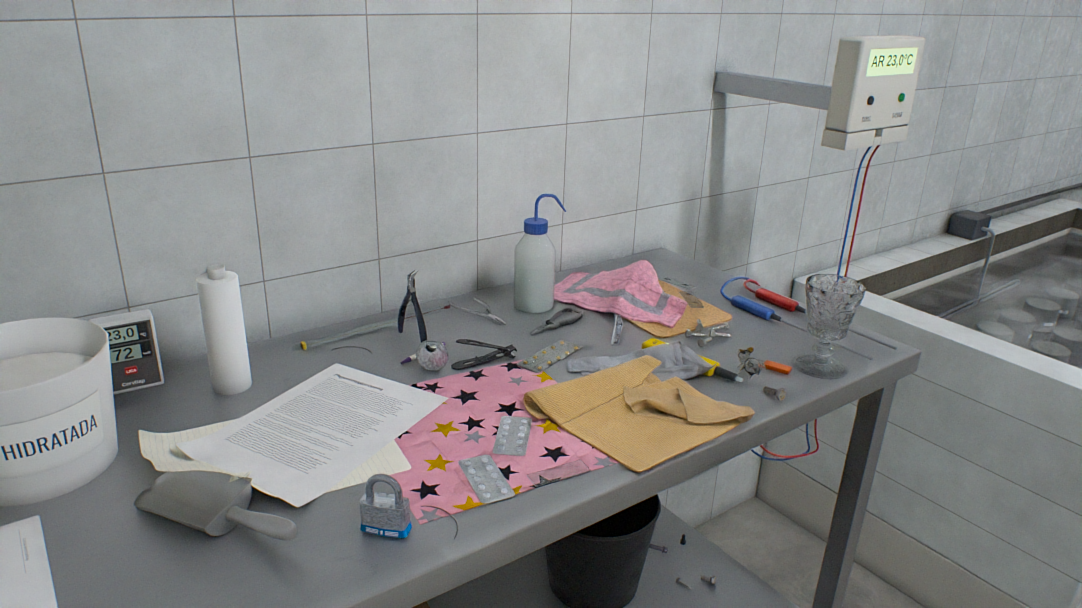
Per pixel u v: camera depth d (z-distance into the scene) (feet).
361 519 2.702
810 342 4.264
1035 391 5.317
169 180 3.592
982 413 5.661
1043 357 5.495
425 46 4.112
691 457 3.233
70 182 3.355
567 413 3.459
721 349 4.156
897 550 6.502
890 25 6.463
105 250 3.530
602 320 4.471
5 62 3.074
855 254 7.343
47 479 2.802
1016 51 7.895
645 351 3.973
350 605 2.412
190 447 3.126
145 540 2.650
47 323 3.148
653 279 4.573
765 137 5.993
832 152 6.576
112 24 3.249
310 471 3.044
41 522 2.717
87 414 2.848
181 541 2.652
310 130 3.903
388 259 4.415
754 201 6.176
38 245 3.363
